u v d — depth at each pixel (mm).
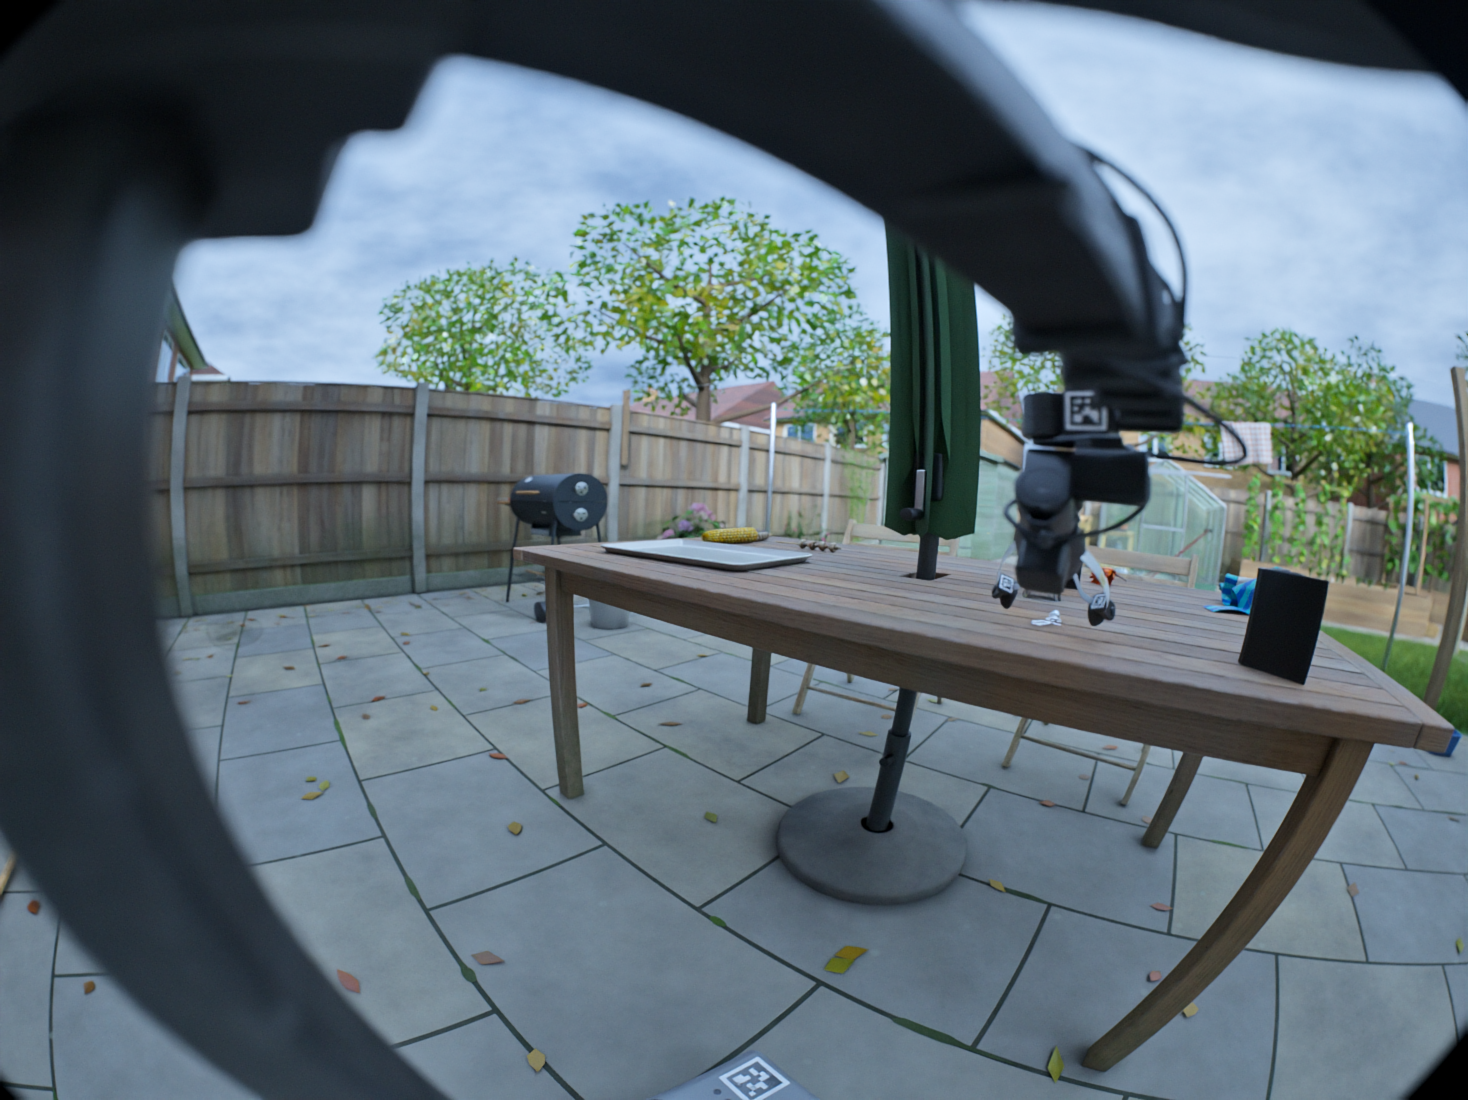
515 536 3455
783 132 61
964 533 864
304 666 1907
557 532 3258
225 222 50
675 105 55
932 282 804
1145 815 983
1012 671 442
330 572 3168
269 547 2799
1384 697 192
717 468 5881
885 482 8979
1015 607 647
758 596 683
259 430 2602
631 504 5094
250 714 1360
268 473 2714
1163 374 146
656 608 898
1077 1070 317
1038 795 1193
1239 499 5679
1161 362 138
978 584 849
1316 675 283
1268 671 312
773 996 609
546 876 905
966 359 810
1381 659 1636
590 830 1097
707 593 723
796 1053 478
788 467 6825
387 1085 53
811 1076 427
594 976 639
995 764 1406
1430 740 115
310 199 54
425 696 1789
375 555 3377
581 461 4603
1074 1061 338
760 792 1313
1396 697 183
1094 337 127
